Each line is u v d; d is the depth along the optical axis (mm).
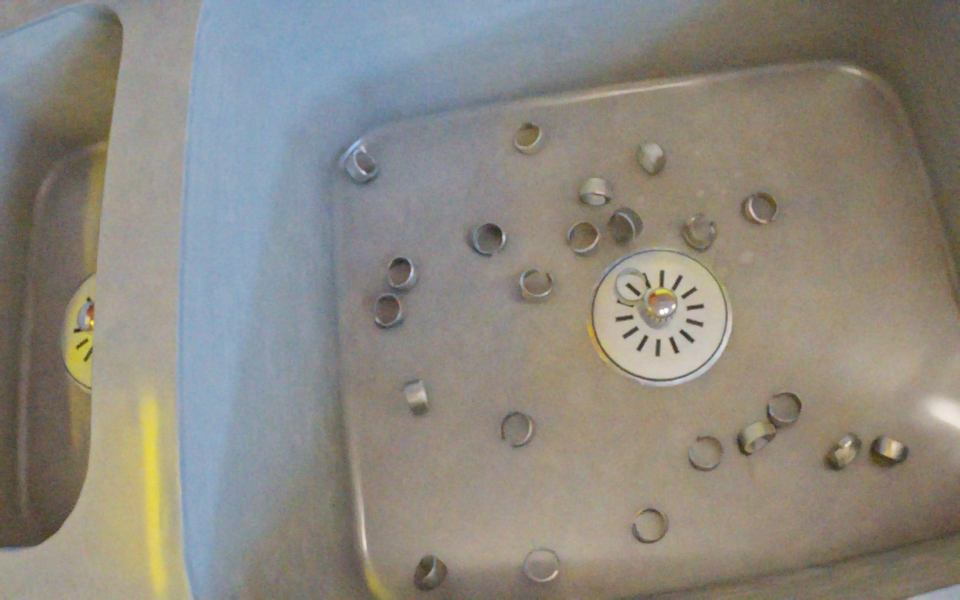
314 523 411
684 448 452
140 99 352
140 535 286
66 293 480
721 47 496
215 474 319
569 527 448
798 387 451
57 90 451
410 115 539
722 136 508
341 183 538
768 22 473
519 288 497
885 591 264
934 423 430
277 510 371
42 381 463
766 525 430
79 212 498
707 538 434
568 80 520
